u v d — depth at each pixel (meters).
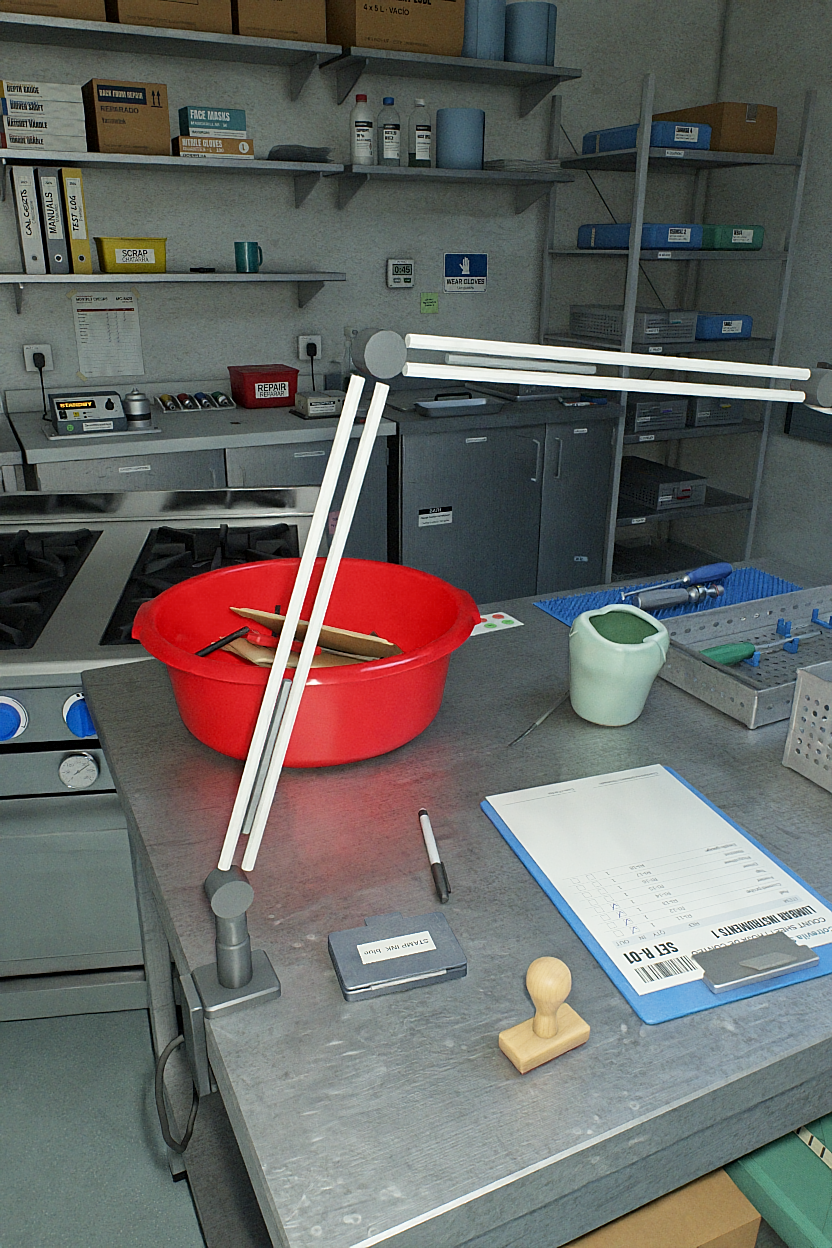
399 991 0.736
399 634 1.276
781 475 3.997
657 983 0.738
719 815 0.960
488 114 3.604
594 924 0.802
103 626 1.619
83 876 1.680
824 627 1.441
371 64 3.194
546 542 3.566
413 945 0.762
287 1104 0.638
